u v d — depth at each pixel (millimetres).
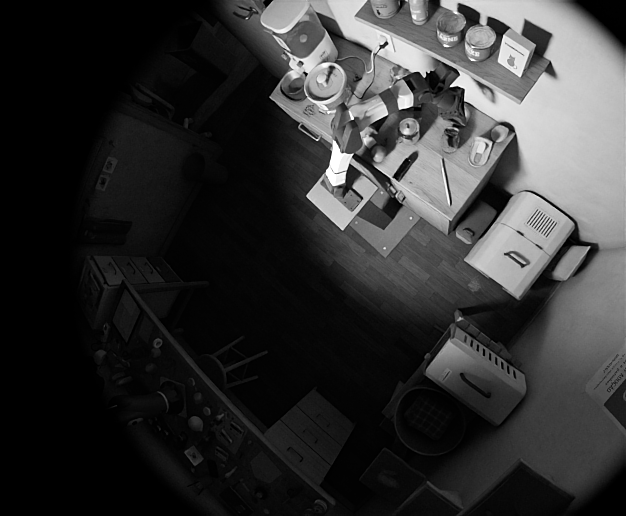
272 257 2203
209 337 2337
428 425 1457
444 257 1914
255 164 2253
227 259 2299
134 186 1839
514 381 1198
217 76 2356
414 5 652
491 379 1202
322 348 2100
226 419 1416
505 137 1048
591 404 813
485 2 606
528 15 562
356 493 2030
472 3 635
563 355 1161
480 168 1105
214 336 2324
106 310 1699
